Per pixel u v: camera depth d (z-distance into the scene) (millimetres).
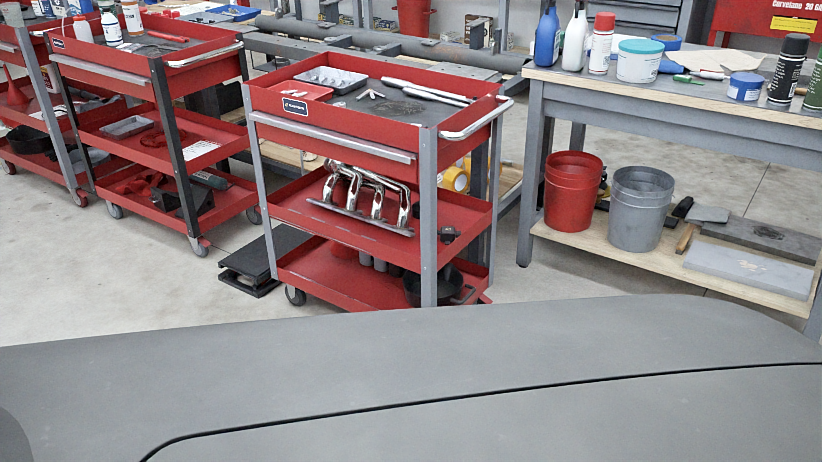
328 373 638
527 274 2702
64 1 3064
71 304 2590
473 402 604
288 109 2021
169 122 2483
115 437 568
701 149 3718
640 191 2320
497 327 714
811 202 3170
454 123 1840
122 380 634
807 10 3278
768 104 1947
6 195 3402
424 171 1811
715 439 577
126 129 3031
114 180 3177
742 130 2007
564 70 2266
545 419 587
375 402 603
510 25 4865
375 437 565
